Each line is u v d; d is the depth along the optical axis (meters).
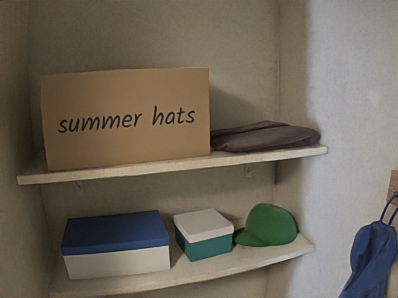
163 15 0.904
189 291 1.162
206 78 0.713
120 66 0.898
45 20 0.786
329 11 0.760
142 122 0.681
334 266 0.829
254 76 1.049
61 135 0.621
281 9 0.995
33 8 0.762
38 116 0.846
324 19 0.788
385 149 0.634
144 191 1.010
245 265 0.842
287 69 1.017
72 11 0.809
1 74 0.561
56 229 0.936
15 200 0.619
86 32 0.840
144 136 0.690
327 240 0.867
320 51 0.833
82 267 0.744
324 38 0.805
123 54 0.893
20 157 0.701
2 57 0.560
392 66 0.581
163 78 0.677
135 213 0.945
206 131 0.741
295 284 1.047
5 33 0.566
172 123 0.707
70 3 0.800
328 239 0.862
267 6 1.006
